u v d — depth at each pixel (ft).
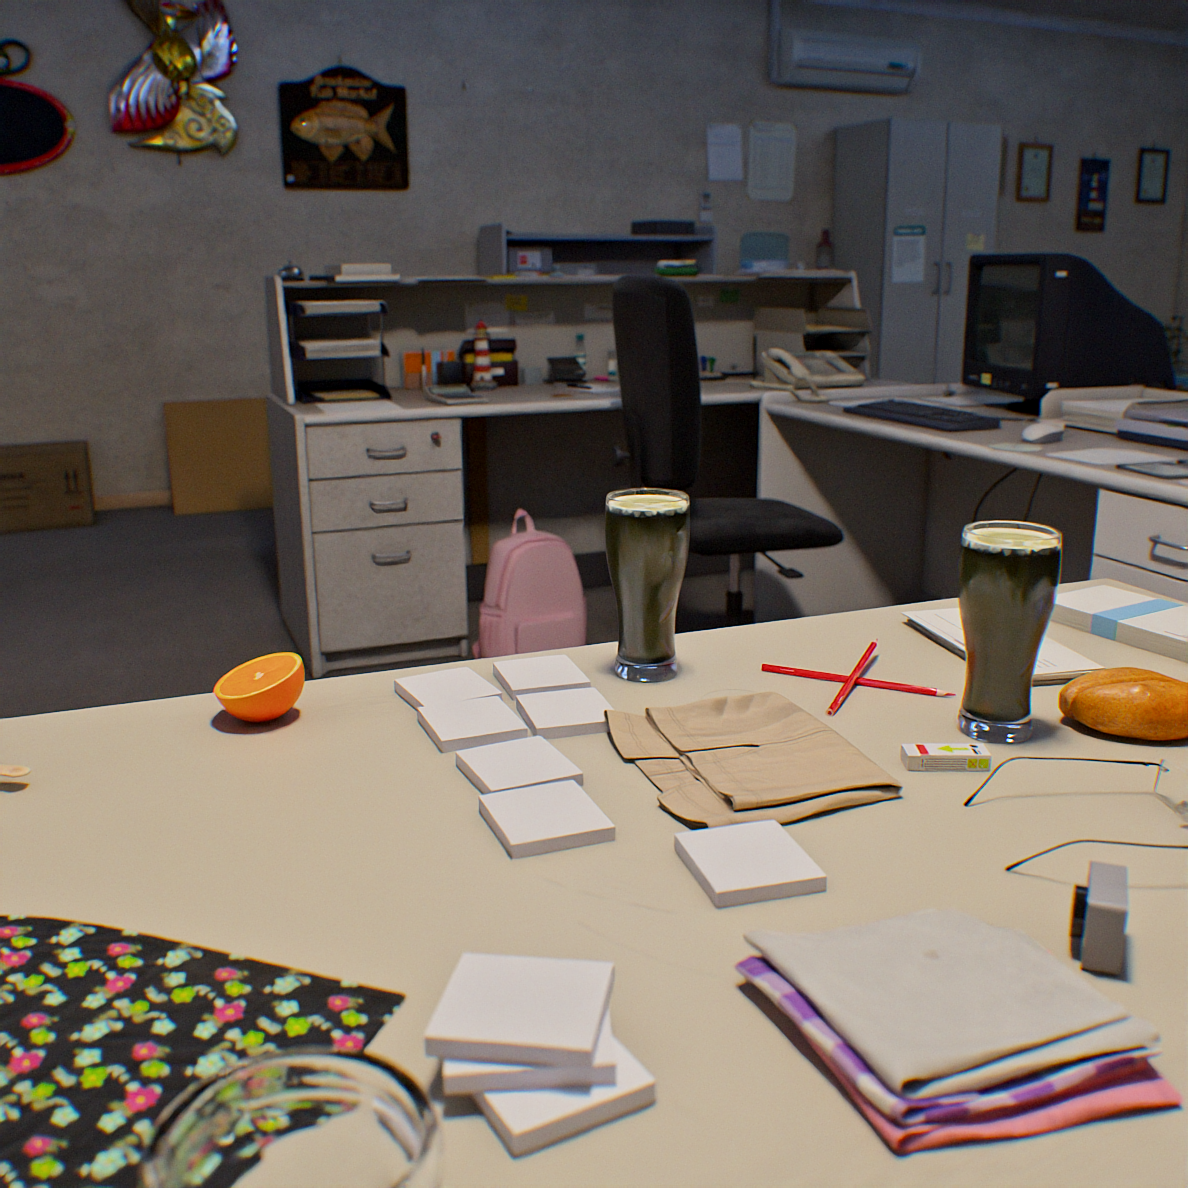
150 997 1.954
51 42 16.790
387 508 10.633
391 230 19.289
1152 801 2.668
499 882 2.347
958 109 22.663
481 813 2.648
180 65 17.136
